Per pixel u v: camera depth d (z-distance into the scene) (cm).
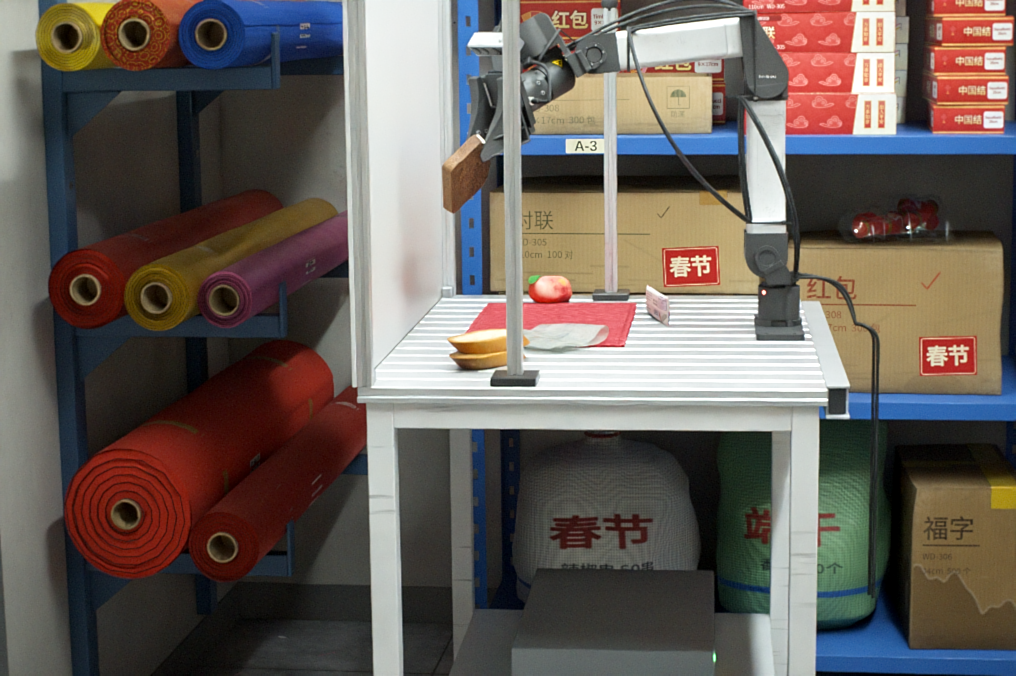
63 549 314.8
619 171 394.8
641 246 351.8
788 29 345.7
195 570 314.2
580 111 349.8
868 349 351.4
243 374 358.4
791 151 339.7
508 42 250.3
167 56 287.7
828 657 353.3
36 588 303.1
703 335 294.0
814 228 391.6
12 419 293.0
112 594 318.1
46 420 307.0
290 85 400.5
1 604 288.3
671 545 367.2
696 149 341.7
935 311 348.3
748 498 363.9
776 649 339.3
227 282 293.0
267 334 306.3
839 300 350.9
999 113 339.5
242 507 299.5
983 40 337.8
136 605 351.8
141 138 352.6
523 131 286.3
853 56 344.7
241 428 331.7
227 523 296.0
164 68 301.7
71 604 316.8
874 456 297.5
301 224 363.5
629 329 298.2
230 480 319.6
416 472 410.3
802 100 342.1
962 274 346.6
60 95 303.5
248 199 375.5
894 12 342.3
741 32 286.0
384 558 260.7
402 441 409.6
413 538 412.7
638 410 254.0
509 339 256.3
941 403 343.4
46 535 307.3
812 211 391.2
